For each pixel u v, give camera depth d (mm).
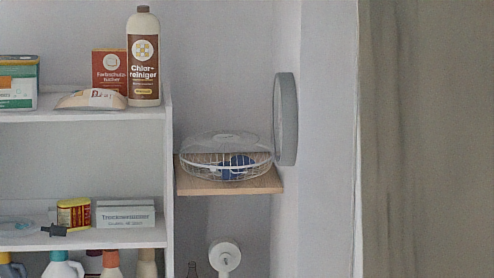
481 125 988
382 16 1093
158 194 4128
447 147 992
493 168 996
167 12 3988
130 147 4079
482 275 1014
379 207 1177
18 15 3950
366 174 1201
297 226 3541
